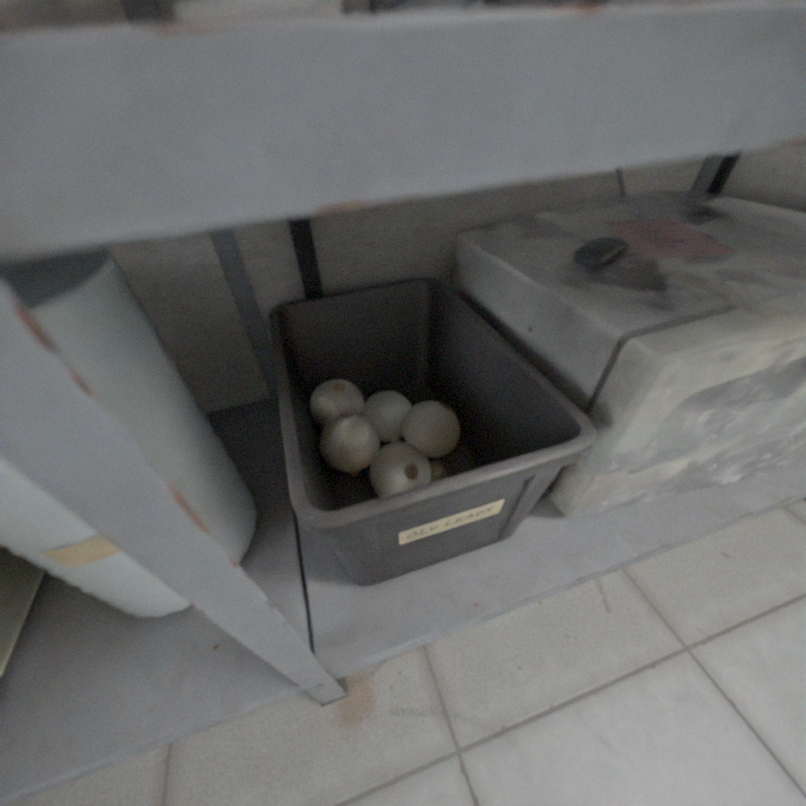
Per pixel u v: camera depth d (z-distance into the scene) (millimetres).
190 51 57
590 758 375
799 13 80
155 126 61
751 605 470
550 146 82
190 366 604
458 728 399
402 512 262
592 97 78
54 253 268
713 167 599
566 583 395
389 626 374
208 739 405
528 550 424
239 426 614
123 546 127
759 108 92
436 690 425
